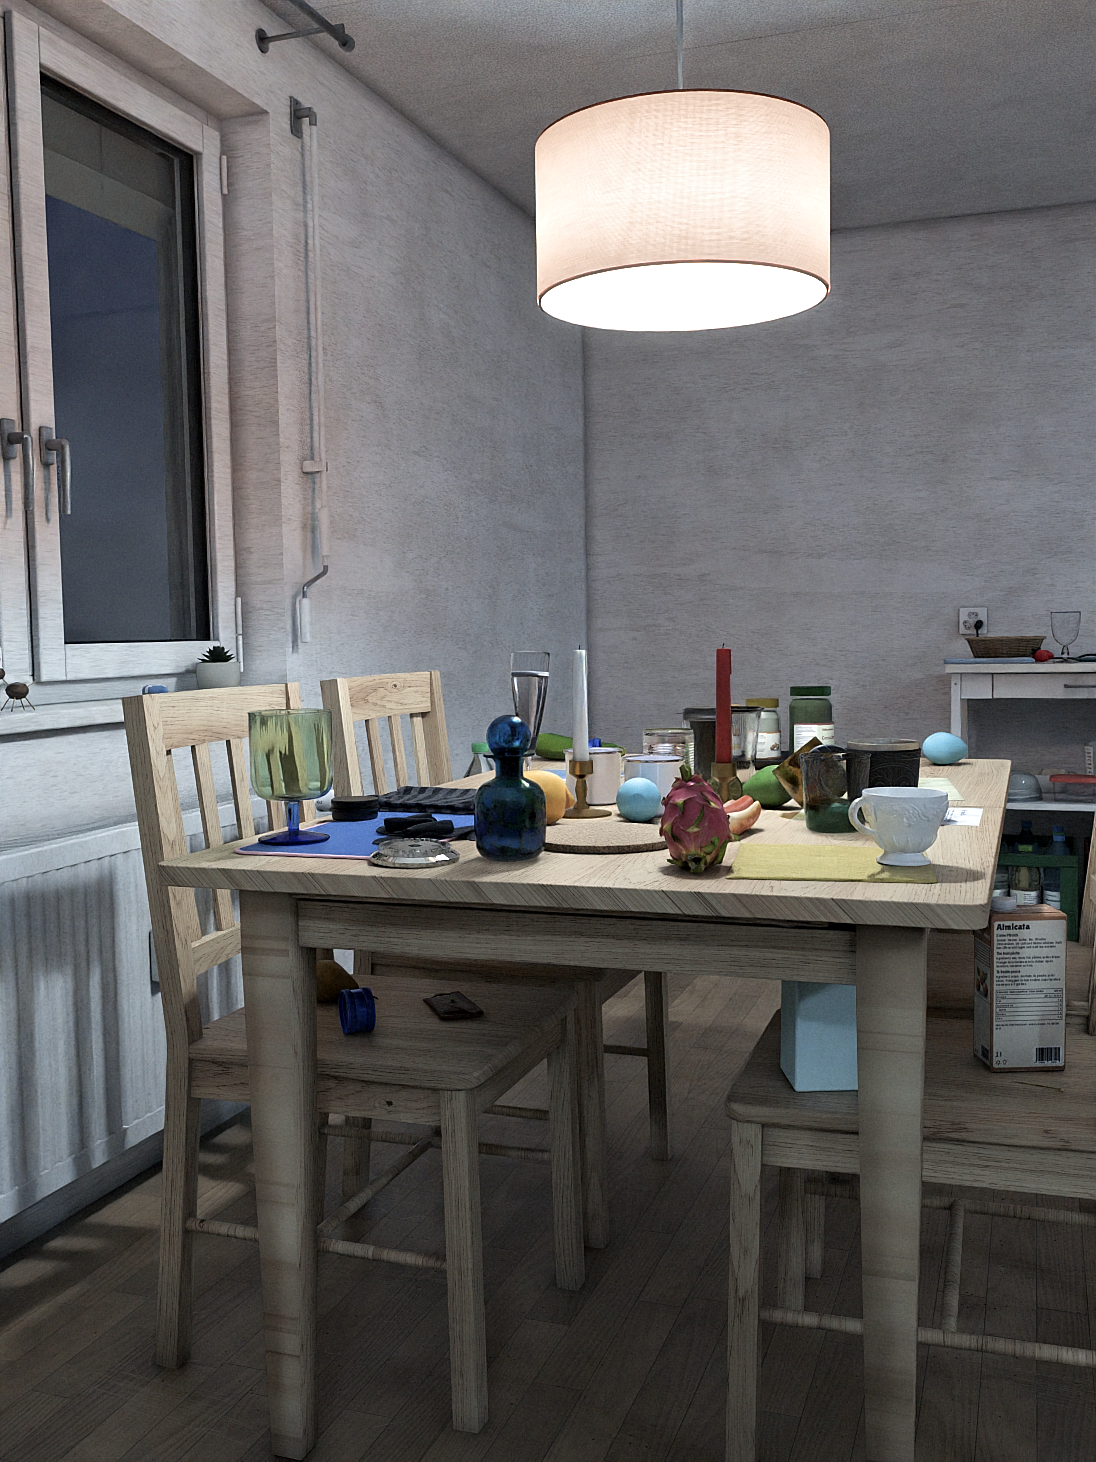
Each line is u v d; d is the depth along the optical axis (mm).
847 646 4813
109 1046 2286
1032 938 1646
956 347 4617
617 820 1844
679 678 5024
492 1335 1953
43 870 2124
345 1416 1757
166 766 1844
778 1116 1551
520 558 4450
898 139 3838
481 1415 1724
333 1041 1832
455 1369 1719
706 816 1450
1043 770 4555
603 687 5123
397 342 3581
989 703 4669
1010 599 4621
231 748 2041
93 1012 2248
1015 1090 1596
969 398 4615
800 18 3061
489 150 3870
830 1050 1597
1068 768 4600
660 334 4949
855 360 4730
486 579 4176
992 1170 1500
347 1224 2327
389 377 3538
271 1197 1638
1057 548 4559
